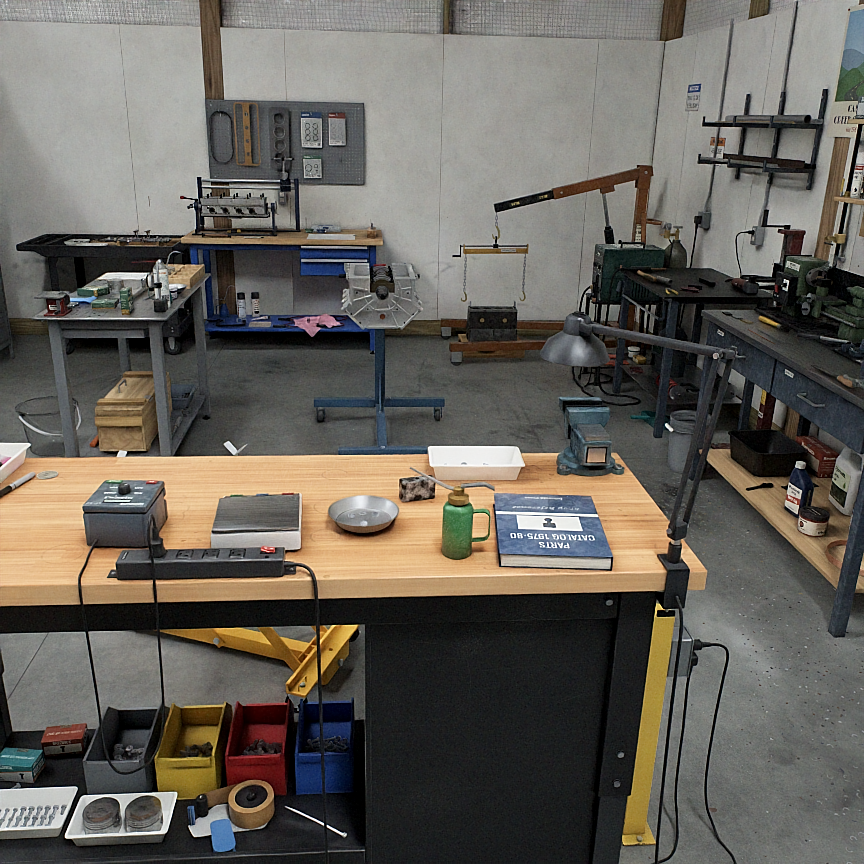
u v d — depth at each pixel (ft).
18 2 20.648
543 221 23.097
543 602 5.502
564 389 19.423
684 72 20.464
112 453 13.778
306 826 6.486
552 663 5.754
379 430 15.191
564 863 6.399
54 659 9.417
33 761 6.845
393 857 6.244
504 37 21.415
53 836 6.328
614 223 23.269
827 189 14.221
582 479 6.642
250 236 20.936
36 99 21.058
